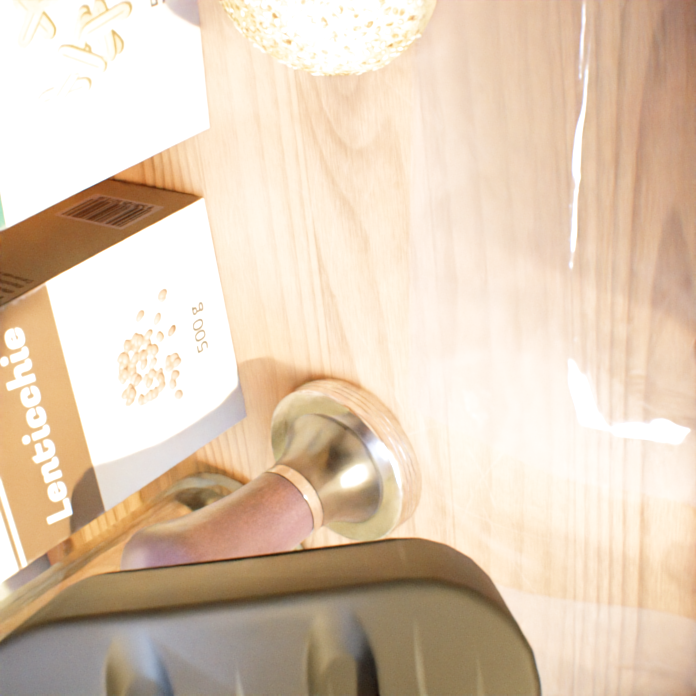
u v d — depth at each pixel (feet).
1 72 1.263
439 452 1.476
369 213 1.393
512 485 1.422
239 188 1.509
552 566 1.432
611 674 1.440
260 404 1.652
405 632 0.355
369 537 1.563
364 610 0.355
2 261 1.485
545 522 1.412
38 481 1.459
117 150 1.405
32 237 1.533
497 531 1.467
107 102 1.374
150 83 1.410
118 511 1.897
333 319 1.499
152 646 0.359
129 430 1.541
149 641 0.359
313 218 1.451
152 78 1.410
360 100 1.334
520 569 1.468
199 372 1.604
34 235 1.537
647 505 1.306
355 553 0.417
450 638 0.354
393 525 1.524
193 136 1.523
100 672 0.359
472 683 0.353
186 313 1.570
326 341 1.522
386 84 1.302
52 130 1.332
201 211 1.556
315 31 1.183
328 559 0.412
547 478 1.383
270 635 0.357
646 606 1.363
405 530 1.571
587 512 1.365
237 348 1.635
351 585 0.357
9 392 1.408
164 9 1.391
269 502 1.447
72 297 1.445
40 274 1.434
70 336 1.453
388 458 1.481
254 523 1.422
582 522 1.375
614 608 1.395
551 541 1.417
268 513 1.438
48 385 1.444
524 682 0.353
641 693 1.421
